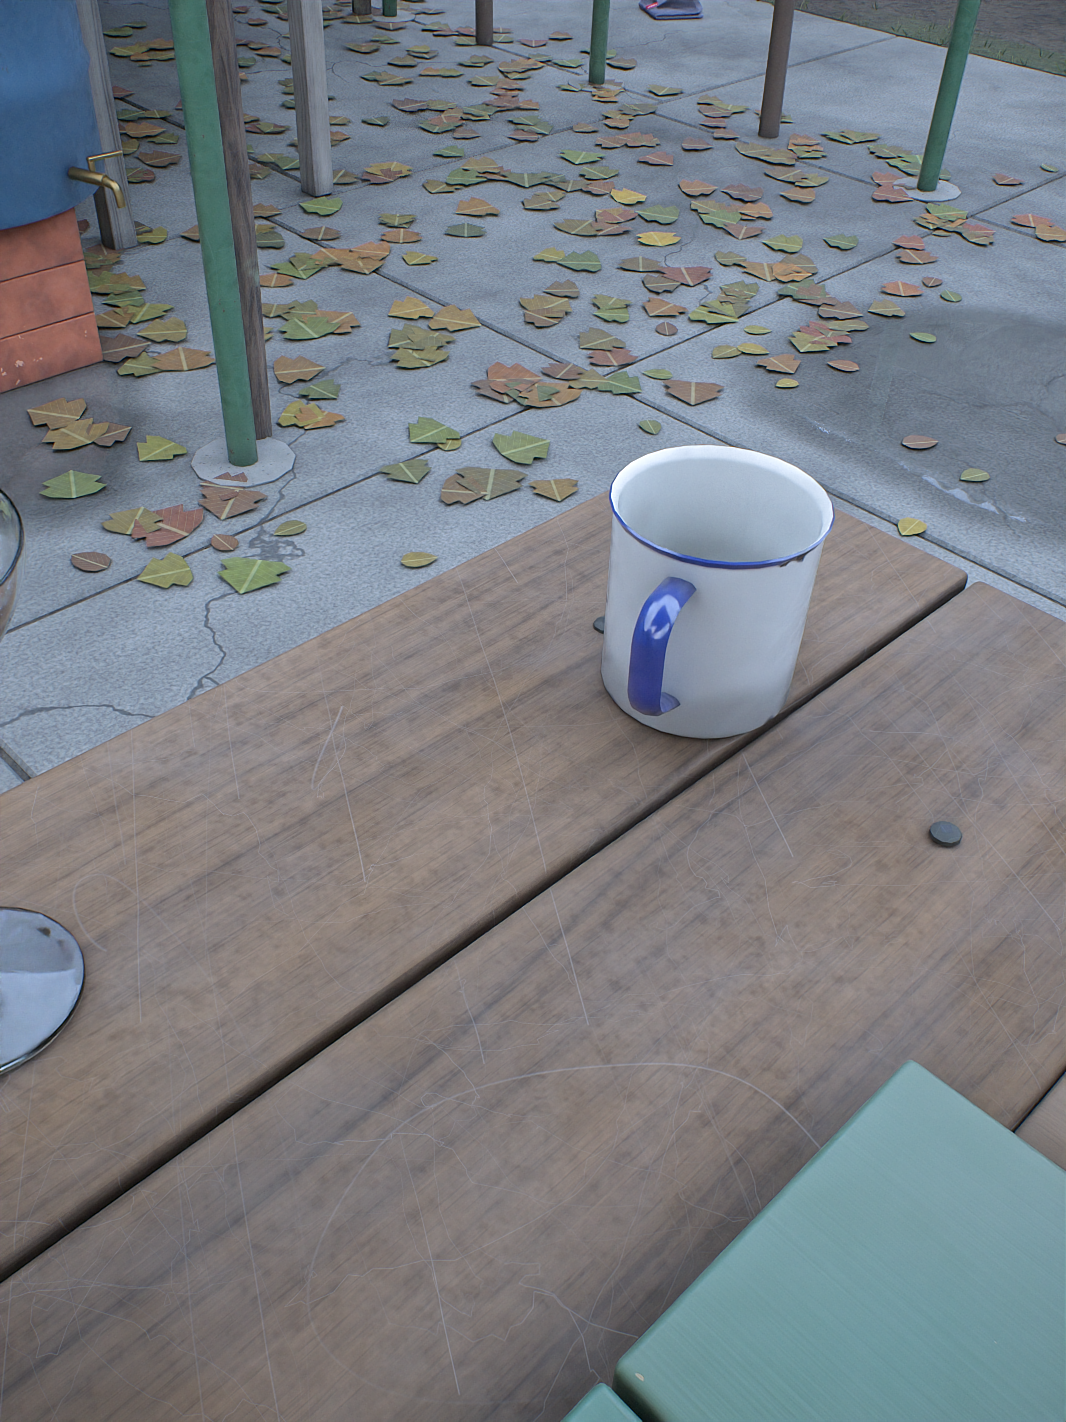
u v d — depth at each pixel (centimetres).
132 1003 41.3
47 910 44.1
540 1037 41.0
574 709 52.9
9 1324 33.8
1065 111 406.6
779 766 50.9
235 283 208.8
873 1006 42.4
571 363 263.4
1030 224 331.4
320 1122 38.5
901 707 53.9
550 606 58.2
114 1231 35.8
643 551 47.4
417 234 311.8
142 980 42.0
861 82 423.9
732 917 45.0
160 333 267.0
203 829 47.1
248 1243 35.7
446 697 53.2
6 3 211.2
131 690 182.5
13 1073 39.3
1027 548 218.2
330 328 270.9
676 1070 40.3
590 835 47.7
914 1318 32.2
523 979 42.7
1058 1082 40.7
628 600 49.4
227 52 195.8
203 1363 33.3
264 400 232.1
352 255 300.8
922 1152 35.6
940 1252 33.5
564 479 229.0
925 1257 33.4
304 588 202.4
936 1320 32.2
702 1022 41.7
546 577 59.9
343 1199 36.7
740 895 45.8
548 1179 37.4
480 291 289.7
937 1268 33.2
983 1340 31.9
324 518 217.6
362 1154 37.8
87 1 267.8
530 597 58.7
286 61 418.7
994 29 480.8
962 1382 31.1
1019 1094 40.1
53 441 231.9
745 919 45.0
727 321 281.0
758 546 53.9
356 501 222.0
